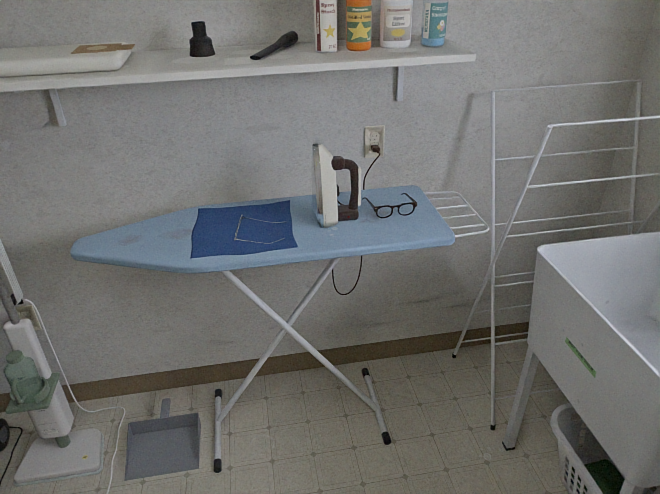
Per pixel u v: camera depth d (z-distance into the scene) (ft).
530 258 7.282
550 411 6.867
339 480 6.087
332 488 6.003
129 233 5.262
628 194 6.488
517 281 7.457
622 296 5.481
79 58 4.312
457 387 7.253
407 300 7.288
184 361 7.161
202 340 7.030
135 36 5.030
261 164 5.907
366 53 4.783
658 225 6.060
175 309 6.703
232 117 5.583
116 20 4.934
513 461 6.249
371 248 4.960
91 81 4.246
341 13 5.241
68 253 6.056
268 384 7.377
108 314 6.569
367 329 7.433
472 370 7.519
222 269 4.791
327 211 5.192
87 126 5.376
